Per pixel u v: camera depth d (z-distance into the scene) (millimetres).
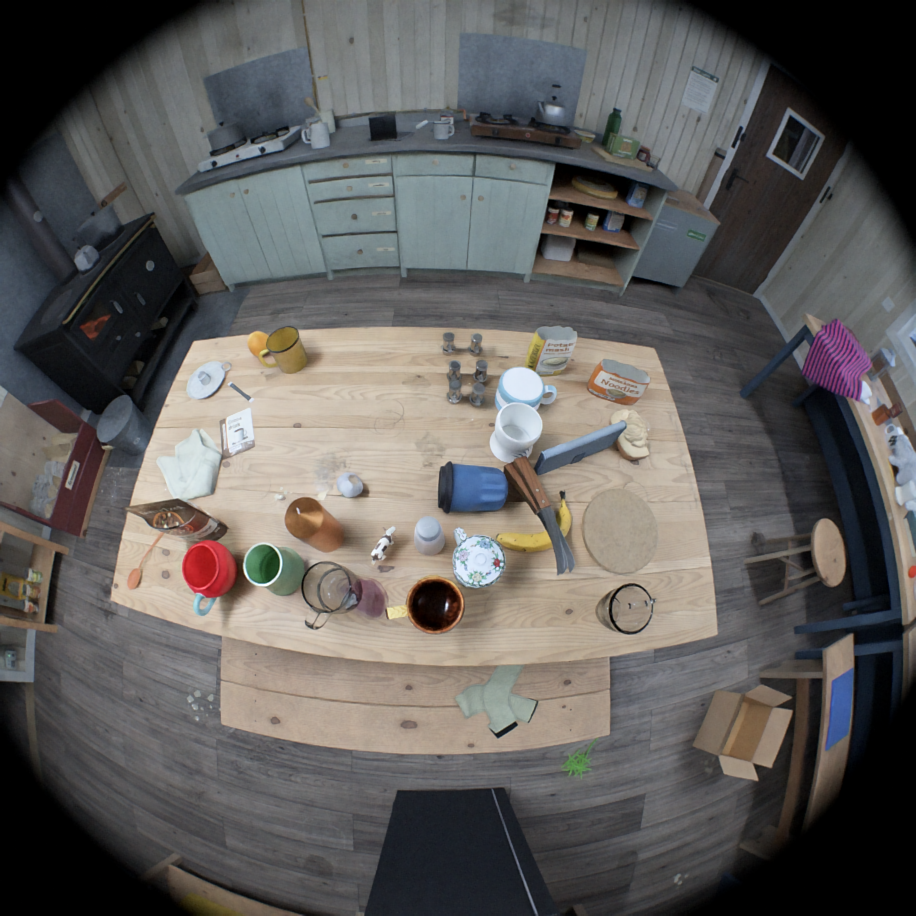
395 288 2027
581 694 769
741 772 697
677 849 704
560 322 1922
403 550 640
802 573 1096
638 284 2158
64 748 736
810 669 799
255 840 768
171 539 628
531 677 790
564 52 993
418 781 970
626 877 672
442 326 1879
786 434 1645
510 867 473
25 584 935
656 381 824
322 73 1140
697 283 2262
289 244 1776
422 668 802
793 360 1972
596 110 1304
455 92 1315
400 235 1790
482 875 450
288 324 1902
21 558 1024
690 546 638
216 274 1959
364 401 778
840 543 886
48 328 901
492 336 868
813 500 1443
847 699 583
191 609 569
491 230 1727
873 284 1008
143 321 1509
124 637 1112
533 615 590
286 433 742
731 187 1488
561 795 926
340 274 2083
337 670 791
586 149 1348
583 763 979
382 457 720
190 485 670
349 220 1664
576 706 750
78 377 1247
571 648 562
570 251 1976
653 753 972
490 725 727
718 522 1407
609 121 1288
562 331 732
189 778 864
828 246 1328
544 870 750
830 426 1462
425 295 1996
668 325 1979
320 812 880
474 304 1965
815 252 1486
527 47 1002
